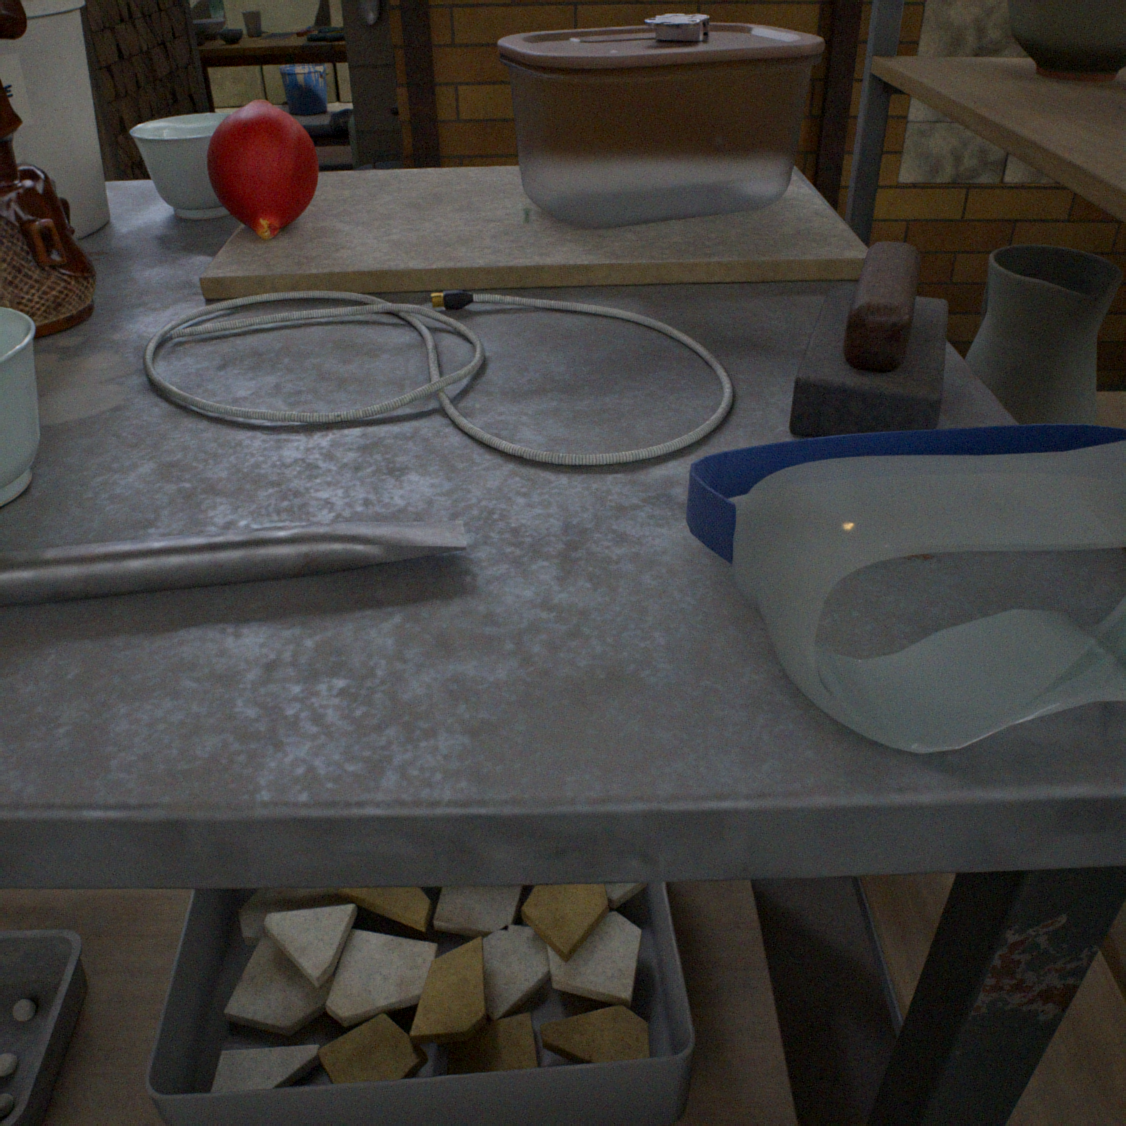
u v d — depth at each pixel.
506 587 0.338
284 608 0.330
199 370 0.493
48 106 0.627
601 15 1.810
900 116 1.917
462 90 1.880
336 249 0.604
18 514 0.382
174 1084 0.776
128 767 0.271
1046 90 0.803
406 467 0.408
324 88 5.580
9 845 0.265
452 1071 0.820
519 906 0.971
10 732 0.282
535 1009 0.883
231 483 0.399
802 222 0.640
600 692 0.295
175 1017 0.792
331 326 0.539
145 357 0.494
